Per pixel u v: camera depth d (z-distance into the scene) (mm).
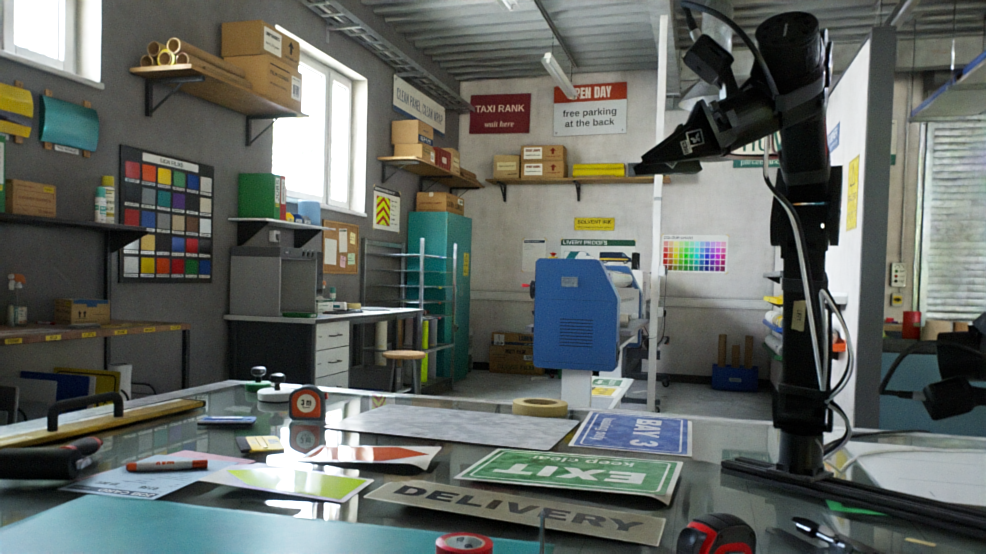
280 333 5058
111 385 3592
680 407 7266
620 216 9248
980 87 5843
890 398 4205
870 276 3857
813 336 1033
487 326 9775
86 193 3969
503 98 9636
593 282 4503
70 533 851
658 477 1121
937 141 8191
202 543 832
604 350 4492
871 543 922
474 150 9779
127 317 4282
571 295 4543
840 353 4401
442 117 9171
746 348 8627
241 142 5272
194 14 4748
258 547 824
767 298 7648
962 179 8125
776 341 7159
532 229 9575
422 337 7477
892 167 8366
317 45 6241
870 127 3844
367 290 7331
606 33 7695
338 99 7248
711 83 866
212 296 5018
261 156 5514
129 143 4252
